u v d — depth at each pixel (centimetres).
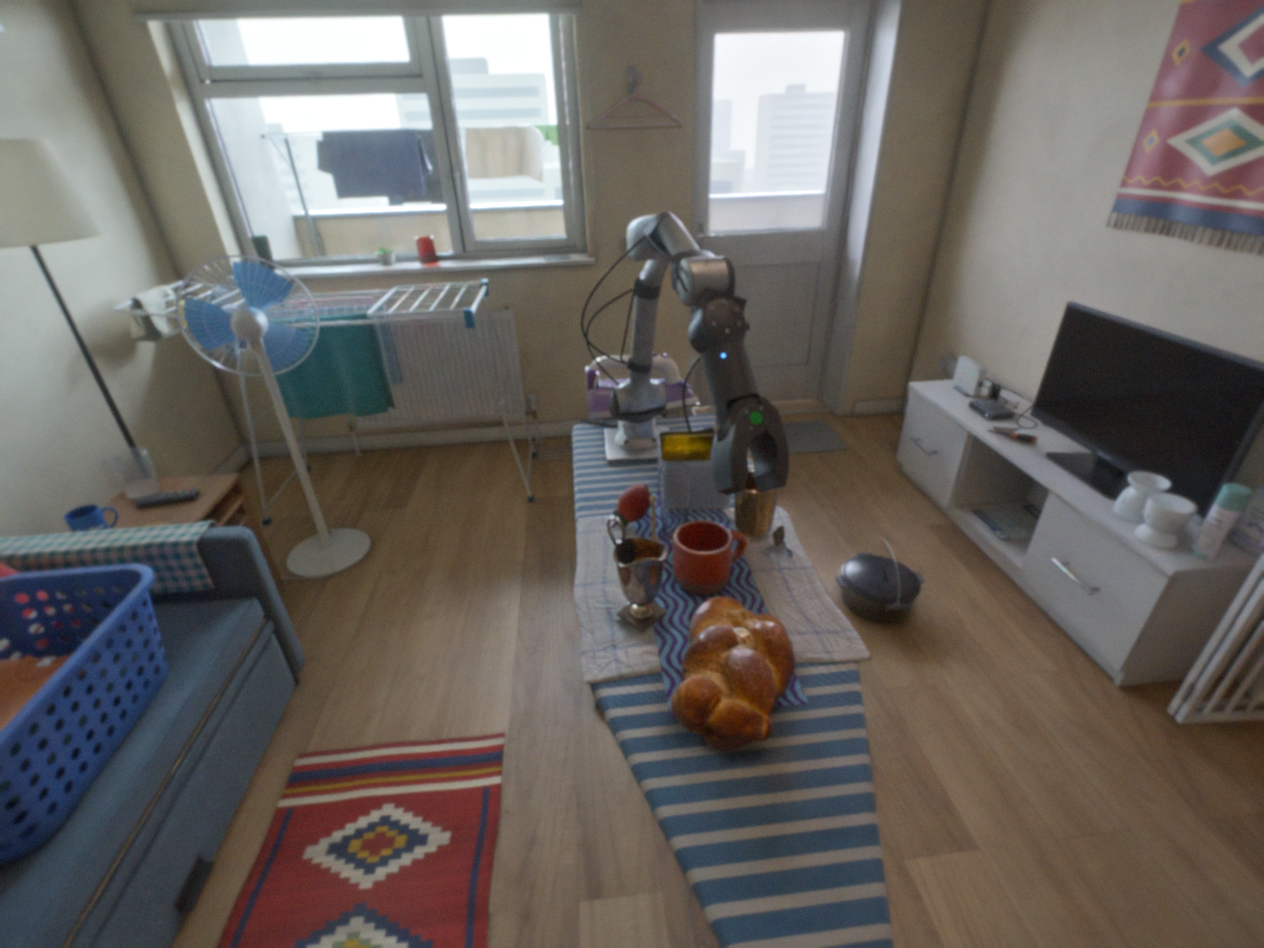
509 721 177.7
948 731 170.7
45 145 176.6
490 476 306.9
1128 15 201.2
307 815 154.0
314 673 196.0
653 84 266.7
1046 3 234.1
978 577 228.1
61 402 215.7
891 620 207.2
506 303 306.6
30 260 207.6
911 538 250.8
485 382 317.1
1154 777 157.1
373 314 234.2
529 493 282.8
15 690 117.8
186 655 145.9
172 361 276.4
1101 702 177.7
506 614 217.7
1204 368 165.0
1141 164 199.0
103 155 244.3
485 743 170.9
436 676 193.4
